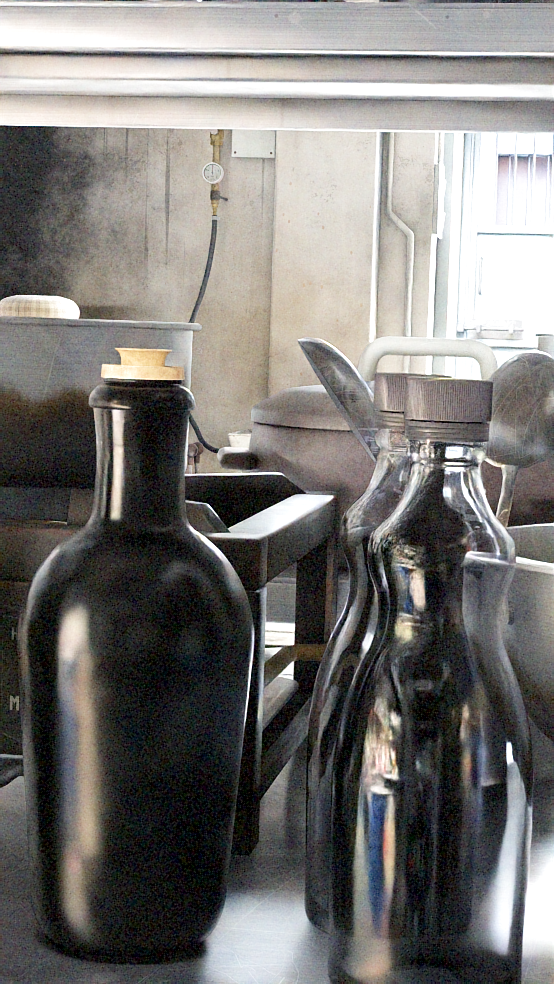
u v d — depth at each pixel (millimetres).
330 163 5350
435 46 1232
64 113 1743
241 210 5517
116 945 754
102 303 5596
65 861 753
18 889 849
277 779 1075
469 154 9164
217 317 5548
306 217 5370
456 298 9149
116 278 5585
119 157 5560
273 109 1715
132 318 5586
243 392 5552
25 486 994
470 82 1431
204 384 5567
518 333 9212
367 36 1238
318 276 5376
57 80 1482
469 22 1228
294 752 1046
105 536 756
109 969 747
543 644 837
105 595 739
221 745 758
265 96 1706
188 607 742
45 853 760
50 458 990
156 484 760
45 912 765
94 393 765
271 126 1716
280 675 5163
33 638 752
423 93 1489
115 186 5567
